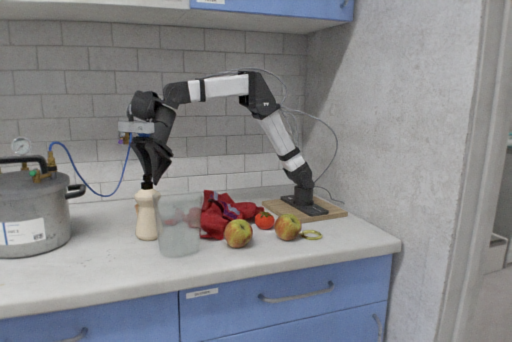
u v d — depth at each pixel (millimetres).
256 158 1475
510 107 823
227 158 1433
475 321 2130
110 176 1299
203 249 931
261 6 1024
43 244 886
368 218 1164
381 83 1064
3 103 1134
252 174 1486
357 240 1000
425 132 927
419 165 953
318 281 971
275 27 1260
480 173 837
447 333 935
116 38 1204
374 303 1062
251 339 940
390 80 1029
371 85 1105
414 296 1003
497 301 2329
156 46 1251
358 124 1176
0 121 1142
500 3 745
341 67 1240
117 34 1202
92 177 1279
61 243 931
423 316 960
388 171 1063
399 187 1026
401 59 984
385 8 1024
